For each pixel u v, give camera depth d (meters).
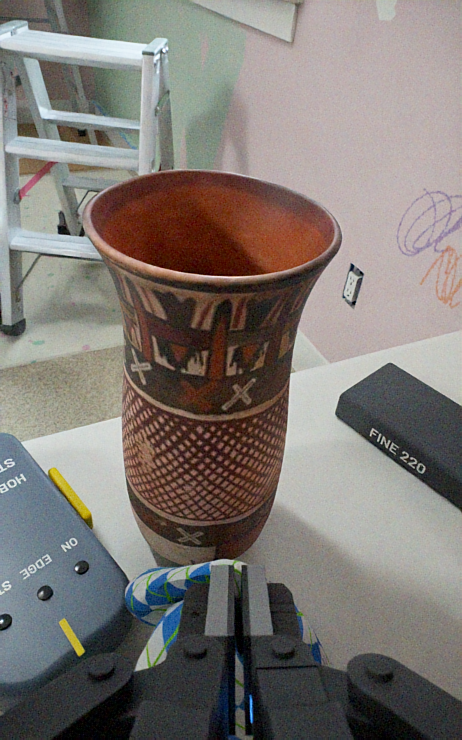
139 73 2.426
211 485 0.233
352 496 0.351
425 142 0.983
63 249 1.482
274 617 0.130
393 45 1.010
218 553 0.272
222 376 0.197
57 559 0.270
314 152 1.305
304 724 0.083
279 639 0.110
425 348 0.489
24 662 0.233
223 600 0.130
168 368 0.198
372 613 0.292
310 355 1.502
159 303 0.174
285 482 0.356
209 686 0.099
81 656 0.240
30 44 1.333
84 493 0.337
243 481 0.238
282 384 0.222
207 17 1.690
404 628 0.287
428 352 0.484
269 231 0.231
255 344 0.190
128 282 0.174
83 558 0.272
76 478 0.345
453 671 0.273
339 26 1.136
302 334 1.536
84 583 0.262
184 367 0.195
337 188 1.250
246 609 0.126
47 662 0.234
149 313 0.182
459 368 0.469
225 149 1.763
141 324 0.191
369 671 0.101
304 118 1.315
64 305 1.771
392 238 1.112
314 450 0.380
